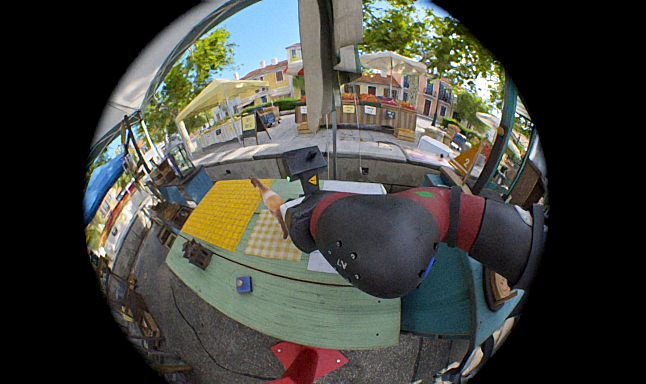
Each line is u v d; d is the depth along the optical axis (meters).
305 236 0.163
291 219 0.157
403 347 0.394
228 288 0.289
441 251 0.207
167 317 0.392
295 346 0.517
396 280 0.061
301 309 0.258
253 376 0.282
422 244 0.060
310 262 0.346
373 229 0.078
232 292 0.281
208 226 0.460
